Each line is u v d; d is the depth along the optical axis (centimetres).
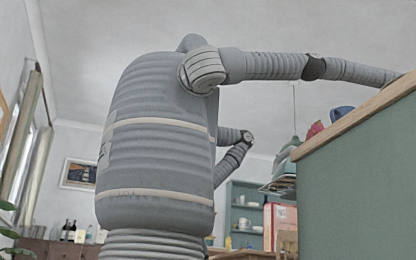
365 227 93.9
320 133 119.5
